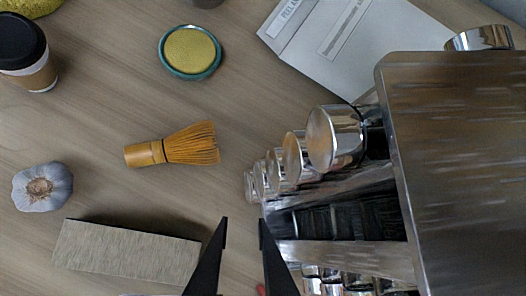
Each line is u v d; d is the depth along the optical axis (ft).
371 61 1.929
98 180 1.576
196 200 1.647
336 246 1.065
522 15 2.298
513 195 0.723
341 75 1.872
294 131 0.947
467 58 0.774
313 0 1.972
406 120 0.708
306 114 1.858
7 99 1.569
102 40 1.715
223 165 1.708
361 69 1.904
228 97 1.788
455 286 0.653
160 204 1.609
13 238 1.460
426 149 0.703
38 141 1.559
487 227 0.694
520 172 0.739
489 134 0.743
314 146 0.813
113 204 1.568
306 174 0.919
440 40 2.062
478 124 0.743
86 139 1.603
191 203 1.639
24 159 1.532
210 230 1.631
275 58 1.890
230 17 1.886
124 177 1.602
